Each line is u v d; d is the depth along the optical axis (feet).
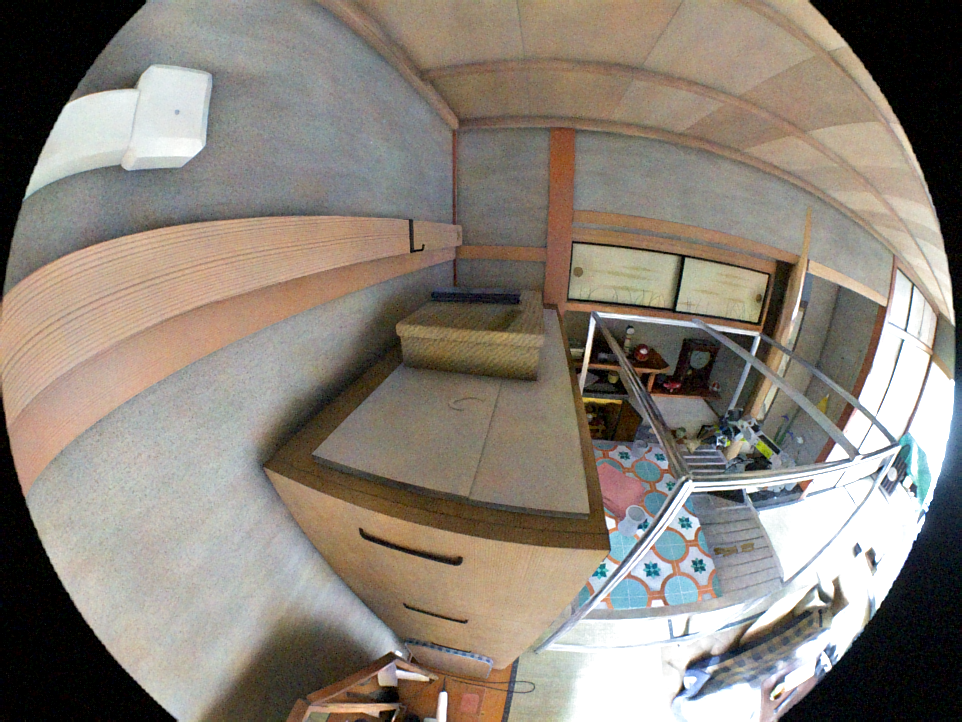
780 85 0.771
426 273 3.123
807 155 1.457
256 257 0.896
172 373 0.664
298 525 1.304
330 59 1.026
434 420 1.377
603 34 1.182
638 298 4.398
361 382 1.803
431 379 1.774
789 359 4.901
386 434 1.258
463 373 1.849
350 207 1.639
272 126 0.883
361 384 1.778
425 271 3.087
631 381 1.943
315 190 1.297
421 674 1.269
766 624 1.775
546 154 3.272
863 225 1.716
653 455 3.982
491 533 0.846
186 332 0.697
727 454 4.463
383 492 0.996
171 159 0.434
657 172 3.004
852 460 0.676
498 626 1.331
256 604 0.842
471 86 2.262
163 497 0.553
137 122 0.232
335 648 1.361
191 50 0.296
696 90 1.443
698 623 2.768
